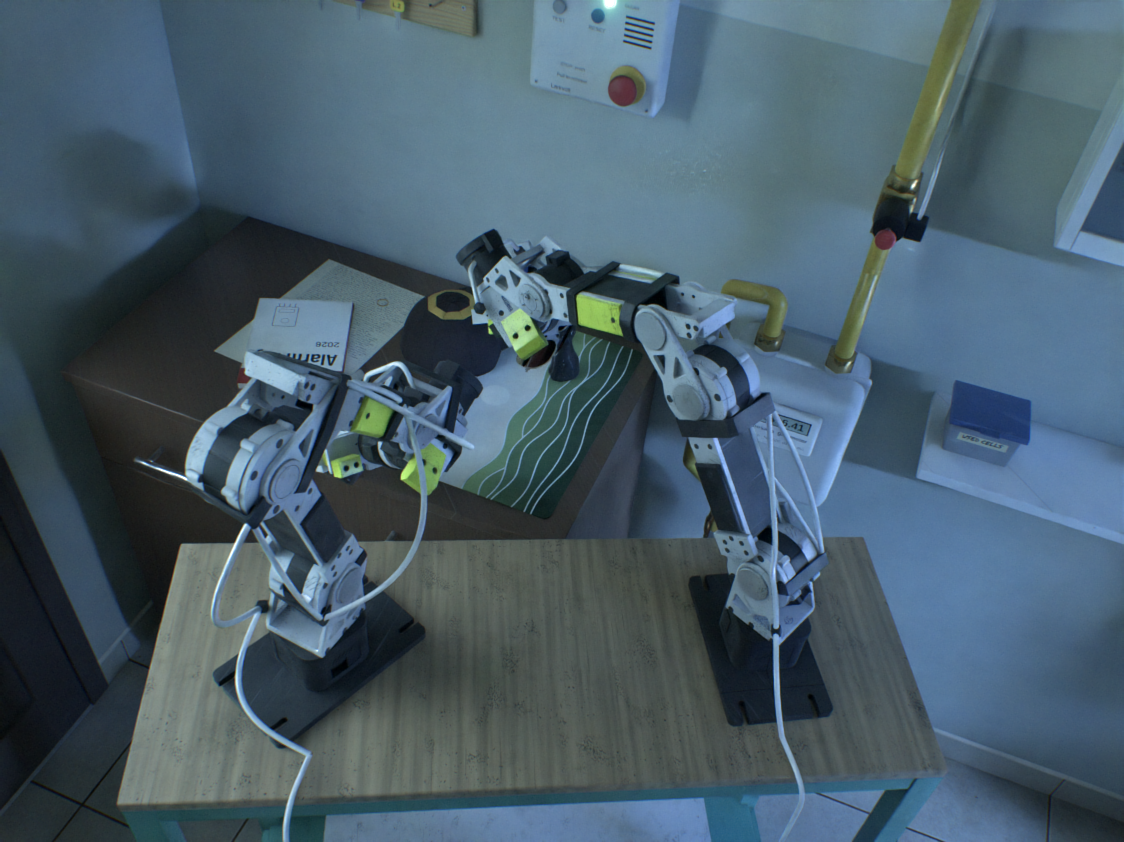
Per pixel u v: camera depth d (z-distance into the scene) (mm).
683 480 1905
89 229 1637
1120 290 1366
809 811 2042
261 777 1057
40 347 1616
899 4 1233
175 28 1645
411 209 1714
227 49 1635
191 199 1859
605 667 1192
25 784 1921
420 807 1089
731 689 1177
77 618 1911
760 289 1463
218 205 1872
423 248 1761
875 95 1315
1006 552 1737
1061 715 1955
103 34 1533
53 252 1578
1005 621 1845
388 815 1696
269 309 1629
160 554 1783
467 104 1542
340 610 1035
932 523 1754
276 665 1141
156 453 1538
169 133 1746
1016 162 1306
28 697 1869
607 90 1384
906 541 1803
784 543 1108
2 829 1859
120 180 1669
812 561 1113
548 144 1536
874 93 1314
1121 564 1666
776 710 1109
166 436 1528
